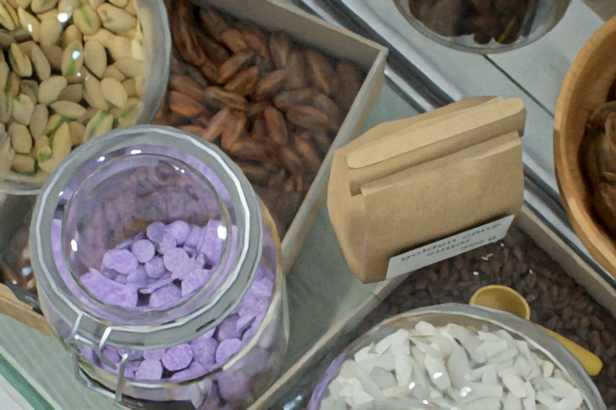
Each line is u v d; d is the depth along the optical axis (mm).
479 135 677
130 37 756
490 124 671
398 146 667
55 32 752
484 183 698
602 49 760
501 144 684
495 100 691
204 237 762
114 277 760
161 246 762
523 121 679
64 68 747
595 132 771
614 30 752
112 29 756
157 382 746
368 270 751
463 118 670
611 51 773
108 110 747
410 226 704
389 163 671
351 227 716
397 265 737
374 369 706
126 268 761
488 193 704
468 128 669
